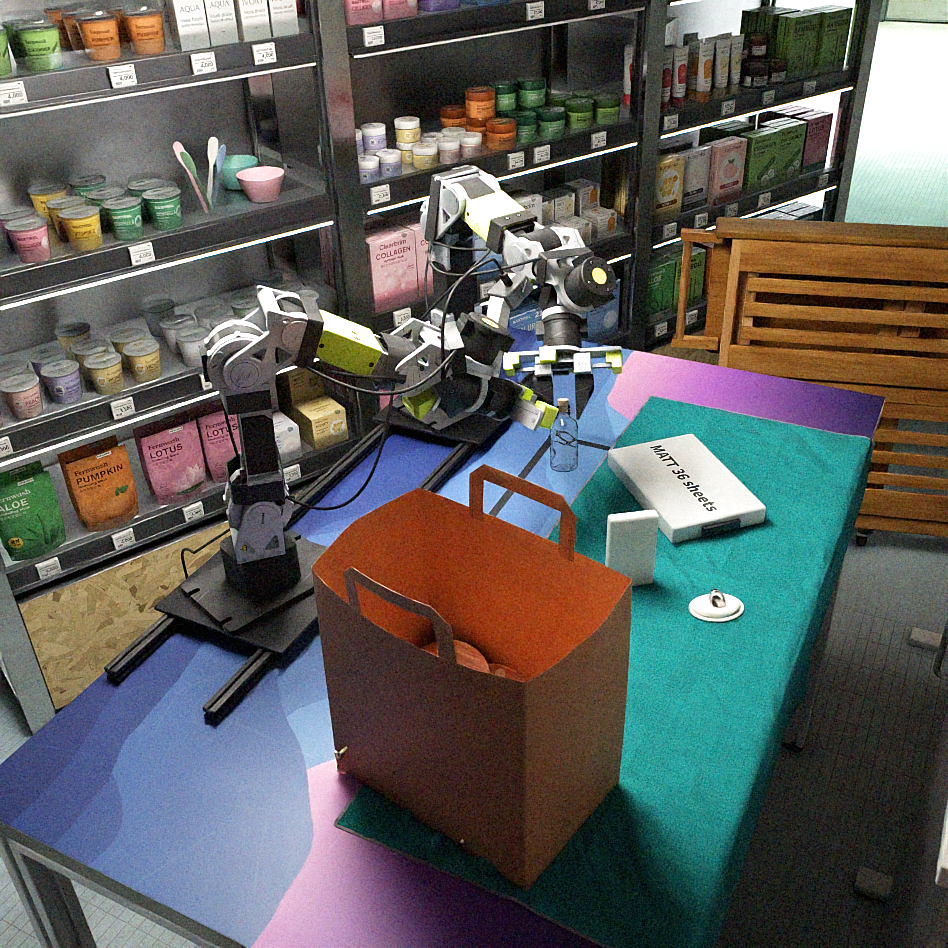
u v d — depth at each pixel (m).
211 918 0.970
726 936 1.866
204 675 1.247
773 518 1.487
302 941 0.947
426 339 1.253
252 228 2.133
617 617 0.924
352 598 0.907
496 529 1.036
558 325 1.405
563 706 0.892
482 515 1.038
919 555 2.793
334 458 2.533
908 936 1.243
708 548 1.431
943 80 7.525
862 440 1.654
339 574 1.023
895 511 2.678
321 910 0.973
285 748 1.145
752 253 2.394
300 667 1.254
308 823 1.058
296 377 2.493
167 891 0.996
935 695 2.354
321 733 1.162
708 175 2.982
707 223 3.019
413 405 1.257
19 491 2.101
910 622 2.566
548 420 1.291
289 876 1.006
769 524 1.474
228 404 1.175
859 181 5.571
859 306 2.507
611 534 1.308
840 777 2.163
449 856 1.018
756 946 1.848
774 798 2.123
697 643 1.268
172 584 2.377
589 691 0.924
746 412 1.751
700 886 0.978
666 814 1.054
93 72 1.817
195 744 1.154
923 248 2.304
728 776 1.090
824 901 1.920
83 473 2.172
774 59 2.976
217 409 2.372
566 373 1.568
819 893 1.934
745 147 2.998
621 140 2.666
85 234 1.948
